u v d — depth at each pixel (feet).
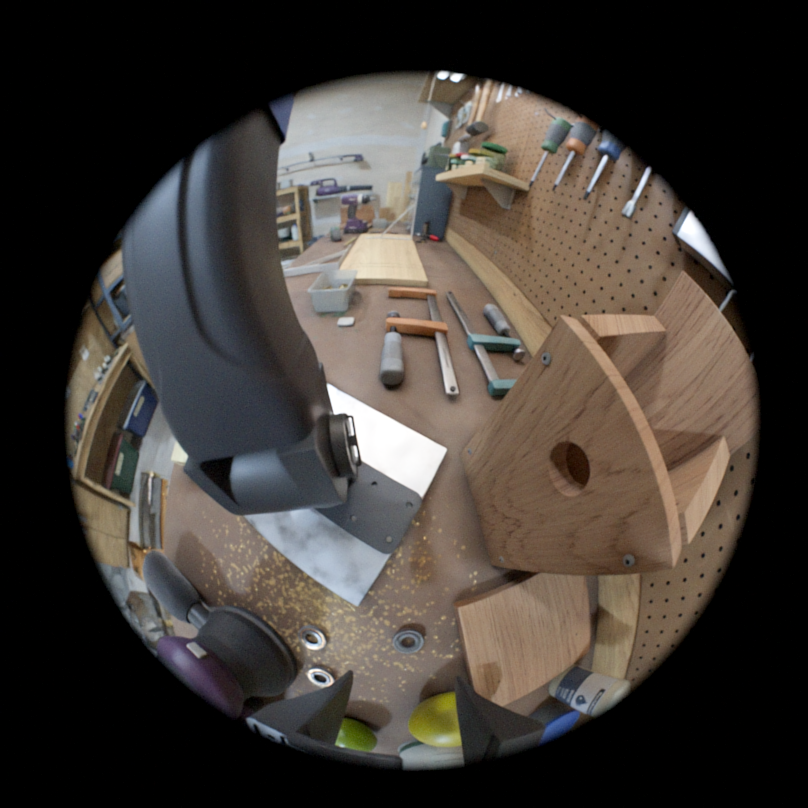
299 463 0.222
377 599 0.533
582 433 0.286
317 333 1.113
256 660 0.214
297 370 0.208
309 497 0.275
